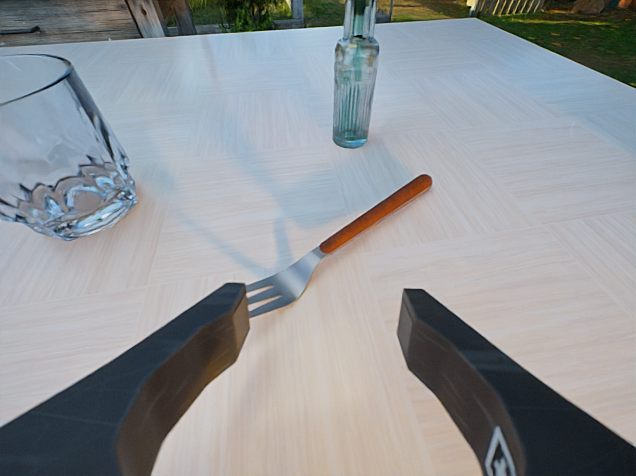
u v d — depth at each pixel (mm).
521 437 58
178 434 124
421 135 288
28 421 60
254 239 198
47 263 187
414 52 460
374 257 186
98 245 196
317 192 231
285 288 169
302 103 341
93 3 778
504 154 264
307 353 146
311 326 156
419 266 181
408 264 182
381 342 149
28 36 804
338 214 214
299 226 206
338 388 135
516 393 68
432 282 173
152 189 236
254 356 145
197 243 196
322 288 171
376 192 230
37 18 779
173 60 449
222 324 97
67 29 809
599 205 216
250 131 298
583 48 2732
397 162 257
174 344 82
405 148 272
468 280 174
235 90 369
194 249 193
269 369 141
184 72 414
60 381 139
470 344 84
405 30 547
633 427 123
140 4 806
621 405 129
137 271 181
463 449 119
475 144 276
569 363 141
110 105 344
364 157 263
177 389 82
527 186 232
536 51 455
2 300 169
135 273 180
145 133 298
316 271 180
